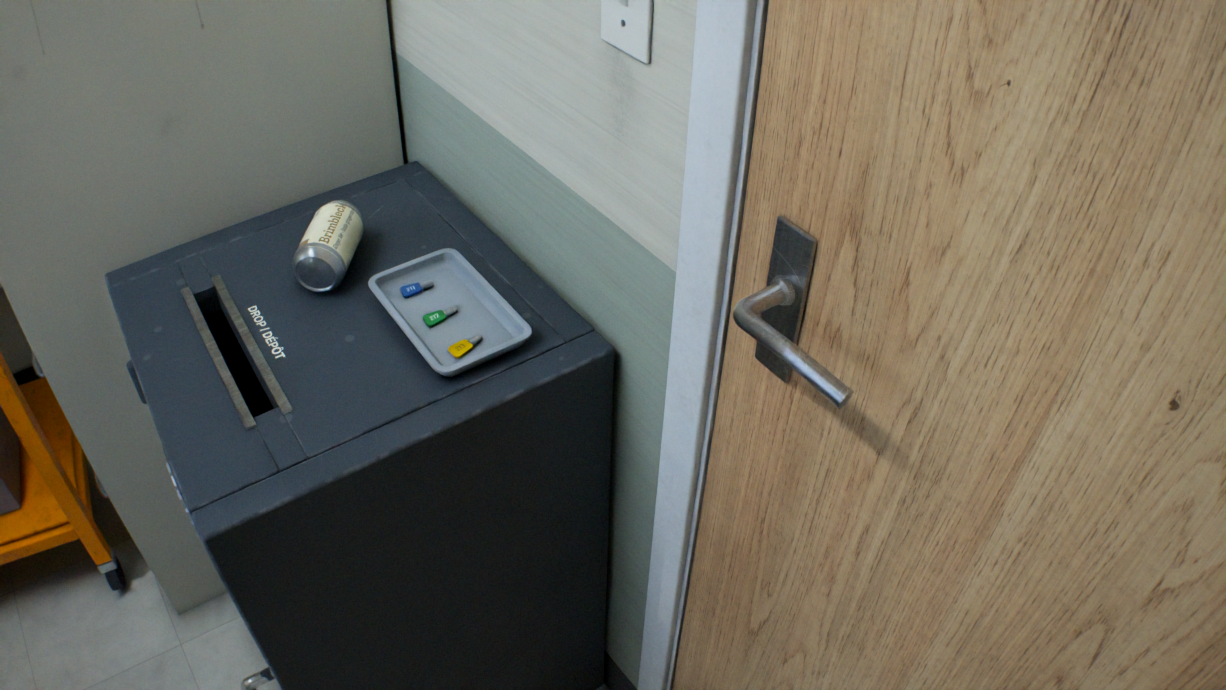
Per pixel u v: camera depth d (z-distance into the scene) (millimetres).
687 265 805
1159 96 405
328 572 907
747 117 684
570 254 1018
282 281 1069
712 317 812
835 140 618
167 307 1026
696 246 782
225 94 1110
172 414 891
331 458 857
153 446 1334
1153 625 518
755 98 673
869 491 730
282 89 1159
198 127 1111
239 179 1192
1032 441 563
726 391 859
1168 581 498
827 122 618
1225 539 454
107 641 1502
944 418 627
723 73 668
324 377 943
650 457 1042
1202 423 447
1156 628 517
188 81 1067
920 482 673
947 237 566
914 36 525
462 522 999
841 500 768
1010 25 465
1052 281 507
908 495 690
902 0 521
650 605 1177
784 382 768
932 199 565
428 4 1089
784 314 733
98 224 1090
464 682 1211
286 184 1244
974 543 644
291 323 1009
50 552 1642
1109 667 562
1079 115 450
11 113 937
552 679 1373
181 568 1507
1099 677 573
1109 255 466
